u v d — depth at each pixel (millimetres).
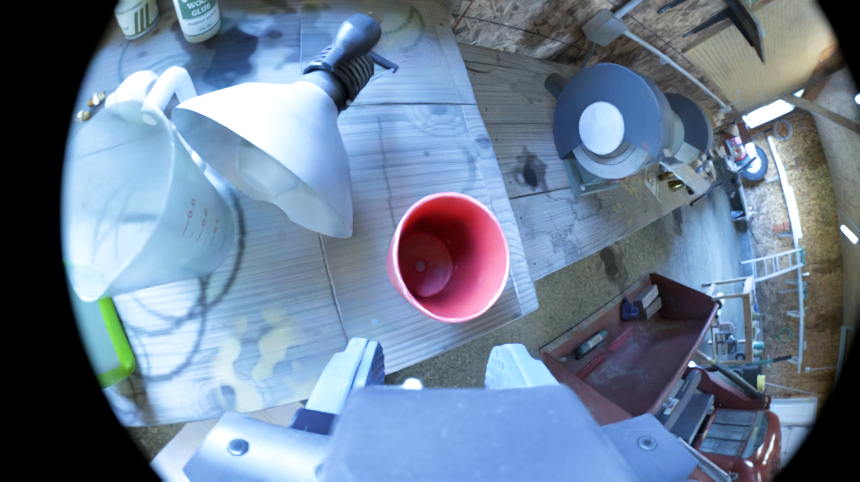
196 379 168
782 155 3630
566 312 1634
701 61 945
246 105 124
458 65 418
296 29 302
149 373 139
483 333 329
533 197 653
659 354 1600
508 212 391
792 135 3337
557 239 658
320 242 270
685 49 855
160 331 160
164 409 135
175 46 210
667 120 397
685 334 1675
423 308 208
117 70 158
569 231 685
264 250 239
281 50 287
